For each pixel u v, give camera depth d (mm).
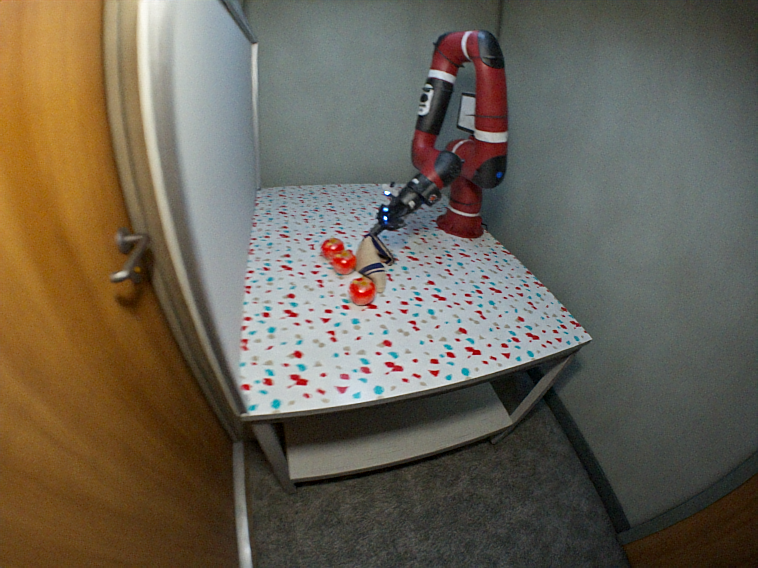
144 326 542
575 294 1166
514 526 829
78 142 301
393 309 795
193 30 280
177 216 281
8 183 173
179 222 285
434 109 828
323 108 1458
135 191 470
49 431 207
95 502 239
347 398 573
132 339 482
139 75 357
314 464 889
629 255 857
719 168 402
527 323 769
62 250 289
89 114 313
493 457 1106
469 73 1439
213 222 486
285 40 1188
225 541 667
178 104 280
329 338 701
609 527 698
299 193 1426
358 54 1302
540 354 675
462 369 640
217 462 847
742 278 369
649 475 626
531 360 659
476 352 682
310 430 994
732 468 259
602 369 994
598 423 972
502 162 814
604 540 654
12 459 131
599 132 889
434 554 776
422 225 1214
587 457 984
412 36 1271
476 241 1139
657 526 464
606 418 932
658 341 721
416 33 1261
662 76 501
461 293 865
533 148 1311
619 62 659
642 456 693
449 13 1193
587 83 861
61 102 237
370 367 639
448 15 1201
